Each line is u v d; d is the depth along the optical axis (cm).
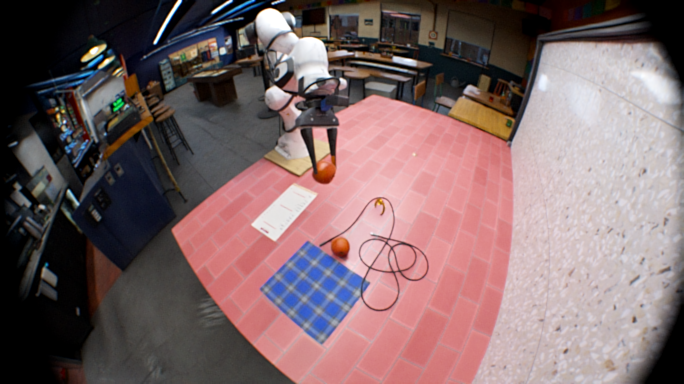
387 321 52.6
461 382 36.2
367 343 48.1
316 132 126.2
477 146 121.5
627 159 10.6
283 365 42.2
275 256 67.2
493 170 103.5
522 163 89.3
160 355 70.9
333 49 663.0
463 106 174.8
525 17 235.9
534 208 59.1
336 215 80.4
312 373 41.3
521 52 318.6
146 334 77.9
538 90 78.1
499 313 49.5
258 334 48.0
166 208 152.9
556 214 41.2
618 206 13.2
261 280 60.6
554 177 48.5
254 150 245.6
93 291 72.8
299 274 62.9
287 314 53.3
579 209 29.2
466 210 82.3
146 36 295.5
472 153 114.7
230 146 255.7
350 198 86.8
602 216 18.6
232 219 77.6
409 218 79.6
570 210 33.7
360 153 109.8
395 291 59.3
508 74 387.2
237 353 92.3
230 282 58.8
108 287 88.6
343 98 44.2
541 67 71.5
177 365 71.4
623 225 10.7
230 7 429.3
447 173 99.7
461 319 50.9
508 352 31.3
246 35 57.9
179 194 189.5
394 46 514.8
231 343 96.4
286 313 53.5
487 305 52.8
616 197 14.2
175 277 122.2
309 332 49.9
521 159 92.8
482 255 66.5
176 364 71.7
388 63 345.4
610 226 14.9
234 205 83.0
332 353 45.9
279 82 49.7
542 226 48.1
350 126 131.9
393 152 111.2
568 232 31.8
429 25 431.7
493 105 197.1
